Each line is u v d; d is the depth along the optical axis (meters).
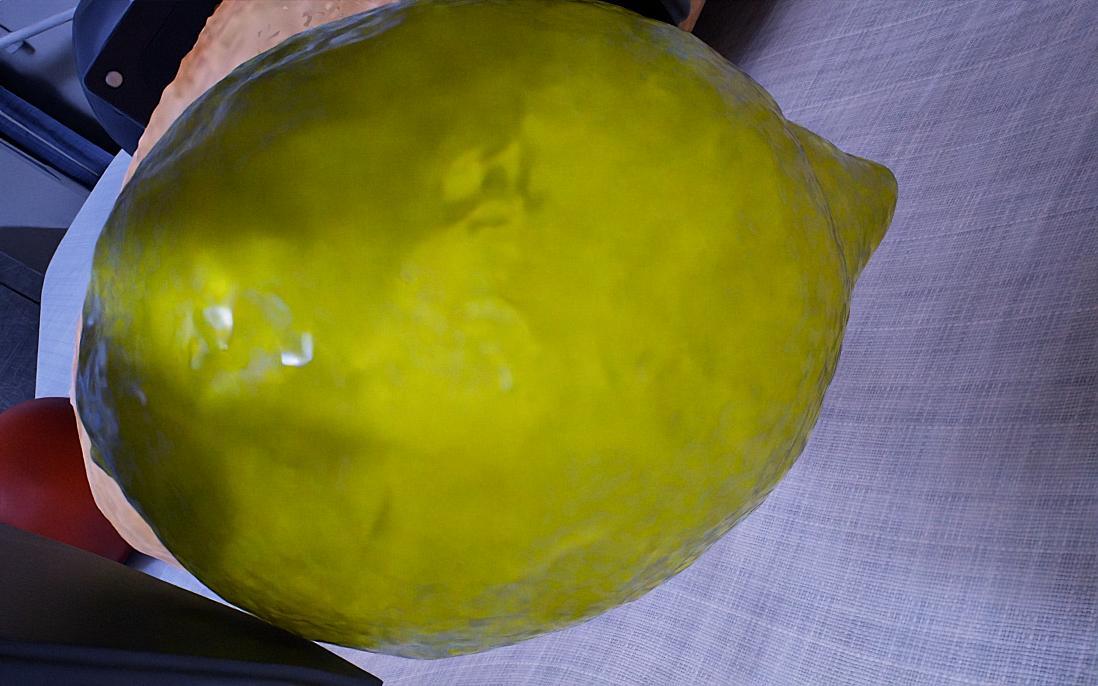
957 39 0.211
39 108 1.667
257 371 0.087
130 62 0.334
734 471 0.097
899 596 0.162
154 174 0.096
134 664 0.081
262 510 0.090
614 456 0.090
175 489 0.093
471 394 0.085
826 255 0.101
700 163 0.093
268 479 0.088
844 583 0.170
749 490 0.101
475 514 0.088
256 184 0.089
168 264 0.090
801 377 0.099
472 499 0.087
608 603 0.102
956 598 0.155
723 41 0.271
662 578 0.105
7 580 0.086
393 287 0.084
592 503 0.091
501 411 0.086
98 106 0.408
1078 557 0.146
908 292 0.189
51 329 0.641
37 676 0.074
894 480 0.172
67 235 0.745
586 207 0.088
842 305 0.104
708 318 0.091
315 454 0.087
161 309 0.090
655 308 0.089
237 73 0.102
